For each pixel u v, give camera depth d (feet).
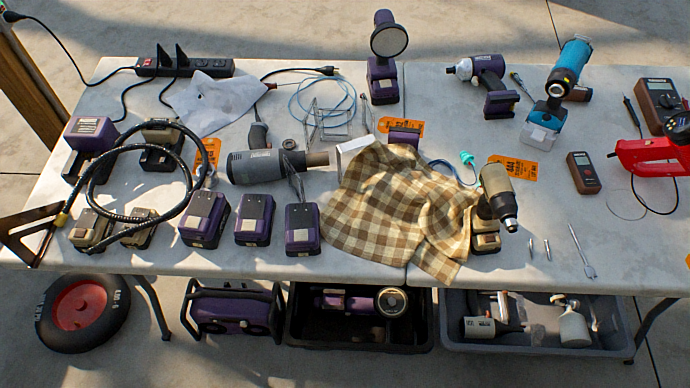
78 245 3.543
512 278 3.421
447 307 5.841
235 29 9.048
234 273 3.545
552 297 5.647
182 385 5.437
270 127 4.309
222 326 5.446
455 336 5.639
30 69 4.913
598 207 3.731
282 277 3.546
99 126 3.962
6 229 3.300
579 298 5.854
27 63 4.861
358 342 5.123
